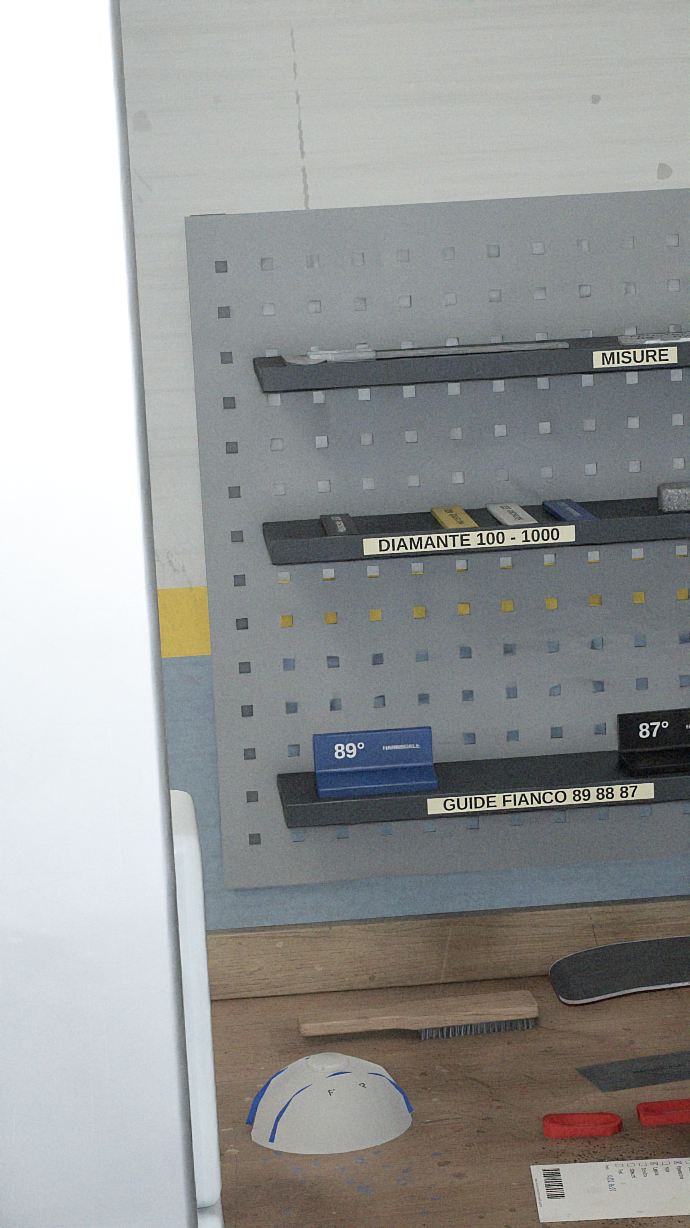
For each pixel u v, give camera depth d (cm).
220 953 270.8
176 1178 91.3
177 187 259.1
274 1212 225.1
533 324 262.3
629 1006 264.9
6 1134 90.5
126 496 87.1
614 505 263.0
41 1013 89.9
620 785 257.2
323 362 252.2
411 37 258.3
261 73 257.8
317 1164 233.6
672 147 262.0
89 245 85.6
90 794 88.7
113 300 86.0
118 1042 90.3
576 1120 238.9
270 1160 234.9
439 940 272.3
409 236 259.9
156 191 259.0
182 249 260.1
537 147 261.0
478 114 260.0
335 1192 228.2
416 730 262.8
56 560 87.3
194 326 259.9
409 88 259.1
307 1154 235.7
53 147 85.0
